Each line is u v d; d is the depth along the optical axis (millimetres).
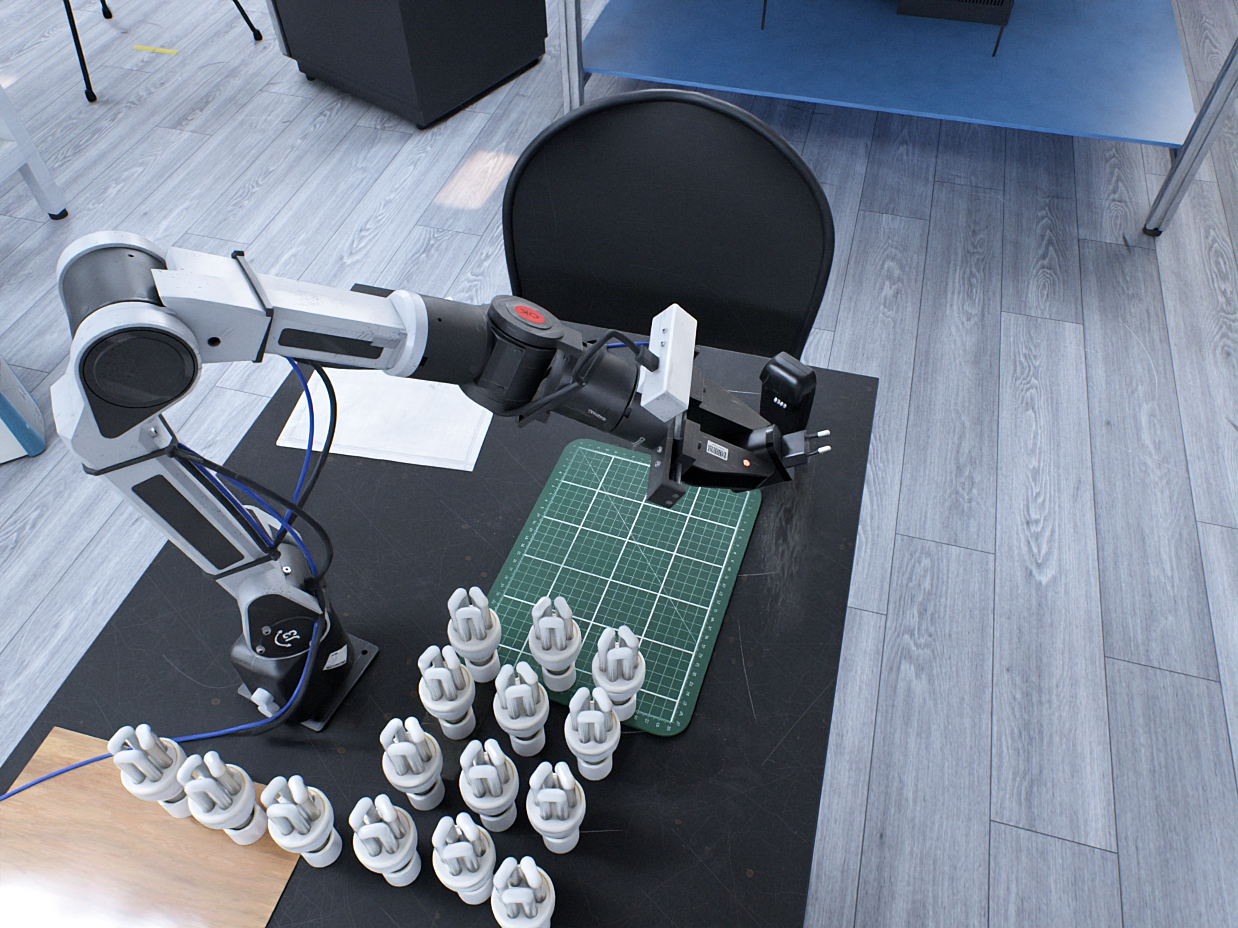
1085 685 1641
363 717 813
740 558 916
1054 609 1740
